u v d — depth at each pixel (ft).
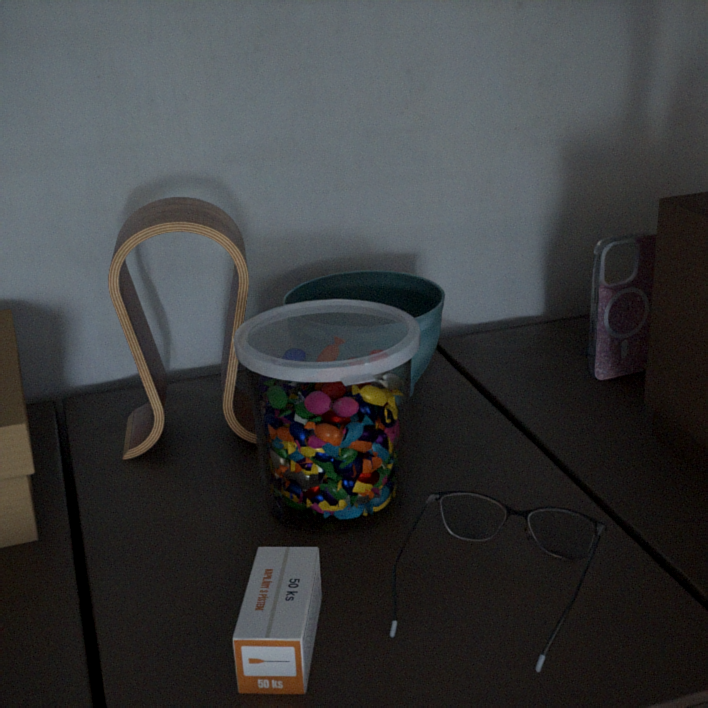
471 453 3.158
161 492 3.016
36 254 3.539
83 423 3.451
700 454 2.987
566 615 2.283
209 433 3.348
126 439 3.297
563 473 3.027
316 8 3.527
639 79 3.992
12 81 3.320
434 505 2.892
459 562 2.636
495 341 3.959
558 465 3.149
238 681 2.209
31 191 3.460
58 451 3.277
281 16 3.501
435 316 3.315
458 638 2.363
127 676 2.289
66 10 3.293
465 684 2.222
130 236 2.943
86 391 3.769
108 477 3.110
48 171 3.453
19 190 3.447
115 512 2.924
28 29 3.280
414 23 3.648
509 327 4.084
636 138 4.081
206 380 3.732
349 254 3.889
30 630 2.451
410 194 3.876
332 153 3.728
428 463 3.111
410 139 3.798
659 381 3.089
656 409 3.128
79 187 3.502
